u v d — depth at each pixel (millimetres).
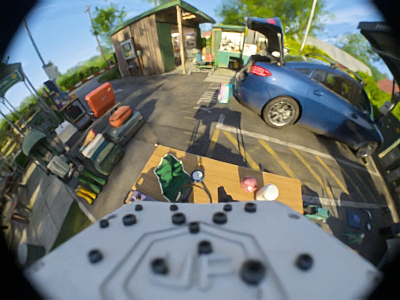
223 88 2134
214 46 5443
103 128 1983
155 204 53
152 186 507
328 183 1146
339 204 908
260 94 1536
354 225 629
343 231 663
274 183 508
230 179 534
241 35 3415
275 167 1392
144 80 3868
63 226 689
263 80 1368
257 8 5212
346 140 1336
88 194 1078
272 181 516
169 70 4399
